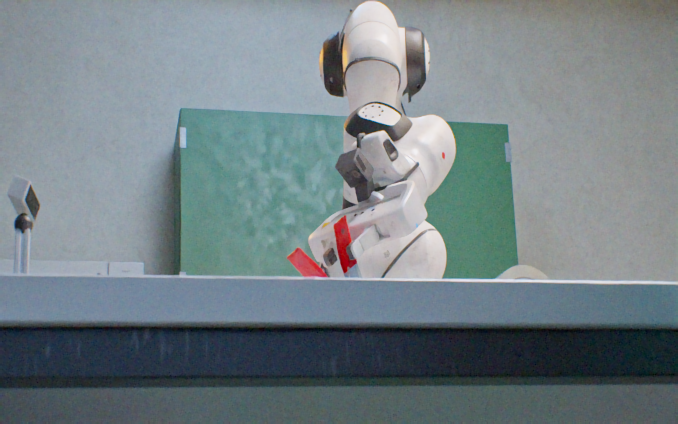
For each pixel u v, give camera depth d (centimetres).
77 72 410.6
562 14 461.0
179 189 378.3
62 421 127.9
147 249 399.5
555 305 100.1
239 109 420.4
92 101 409.1
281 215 381.5
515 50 452.0
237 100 421.1
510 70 449.1
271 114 390.0
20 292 91.2
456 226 394.1
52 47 411.0
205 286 94.3
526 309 99.4
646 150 453.1
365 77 199.6
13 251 389.3
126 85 413.4
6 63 405.8
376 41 200.1
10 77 404.8
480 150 403.6
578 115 450.5
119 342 92.8
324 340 96.2
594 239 438.0
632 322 101.1
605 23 464.3
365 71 199.5
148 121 411.6
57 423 128.8
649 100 459.3
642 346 101.8
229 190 379.8
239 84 422.9
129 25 419.6
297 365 95.2
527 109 446.3
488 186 400.7
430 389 121.8
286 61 429.4
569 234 436.3
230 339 94.6
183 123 382.4
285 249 378.7
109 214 399.8
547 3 460.8
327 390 119.8
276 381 95.9
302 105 426.2
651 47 466.1
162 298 93.4
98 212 399.1
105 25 417.6
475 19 451.7
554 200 438.6
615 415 141.5
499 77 447.3
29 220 165.4
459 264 390.7
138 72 415.6
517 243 430.6
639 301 101.8
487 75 446.4
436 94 439.4
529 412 136.8
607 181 445.7
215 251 373.4
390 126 179.5
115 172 404.1
